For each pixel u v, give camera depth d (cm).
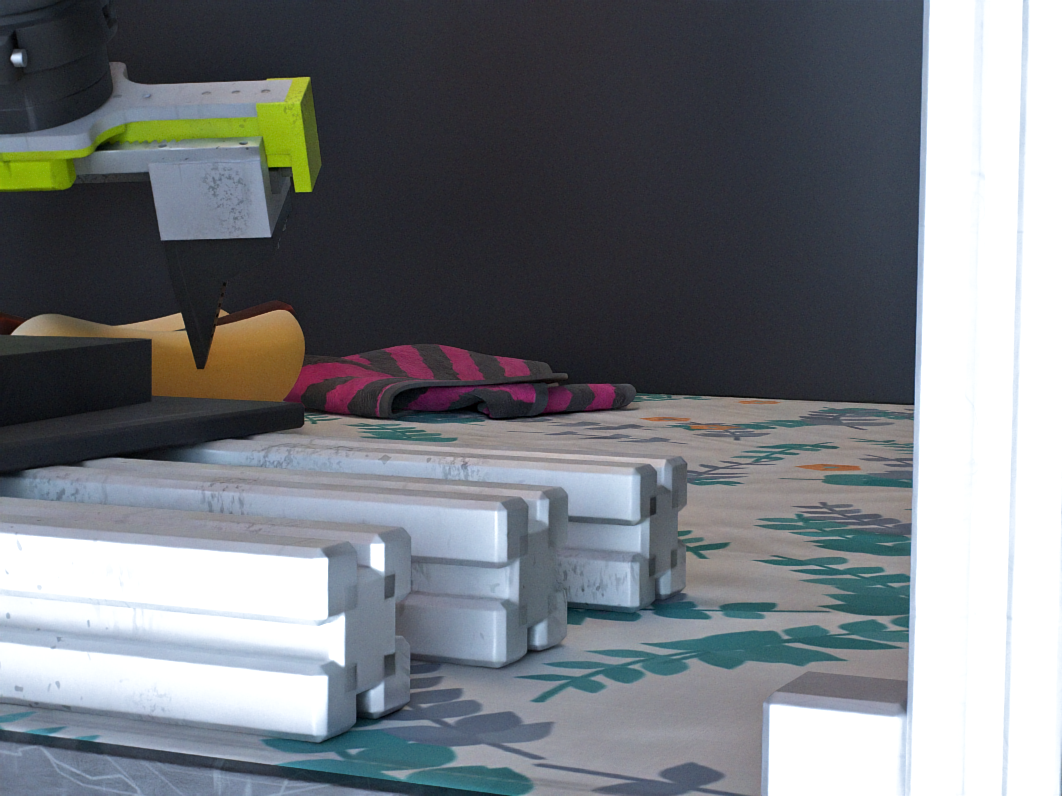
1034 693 27.4
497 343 107.8
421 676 38.6
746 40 101.4
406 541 35.4
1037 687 27.3
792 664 40.0
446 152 108.3
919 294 27.7
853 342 100.2
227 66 113.3
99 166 71.5
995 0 27.4
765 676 38.9
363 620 34.2
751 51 101.3
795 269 101.1
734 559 52.6
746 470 71.9
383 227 110.1
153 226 115.9
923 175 27.6
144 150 71.1
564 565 45.3
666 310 104.0
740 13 101.4
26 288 119.7
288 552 33.3
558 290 106.3
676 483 46.5
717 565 51.6
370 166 110.1
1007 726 27.6
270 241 72.7
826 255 100.5
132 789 33.3
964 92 27.2
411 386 88.5
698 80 102.5
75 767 33.7
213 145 71.0
